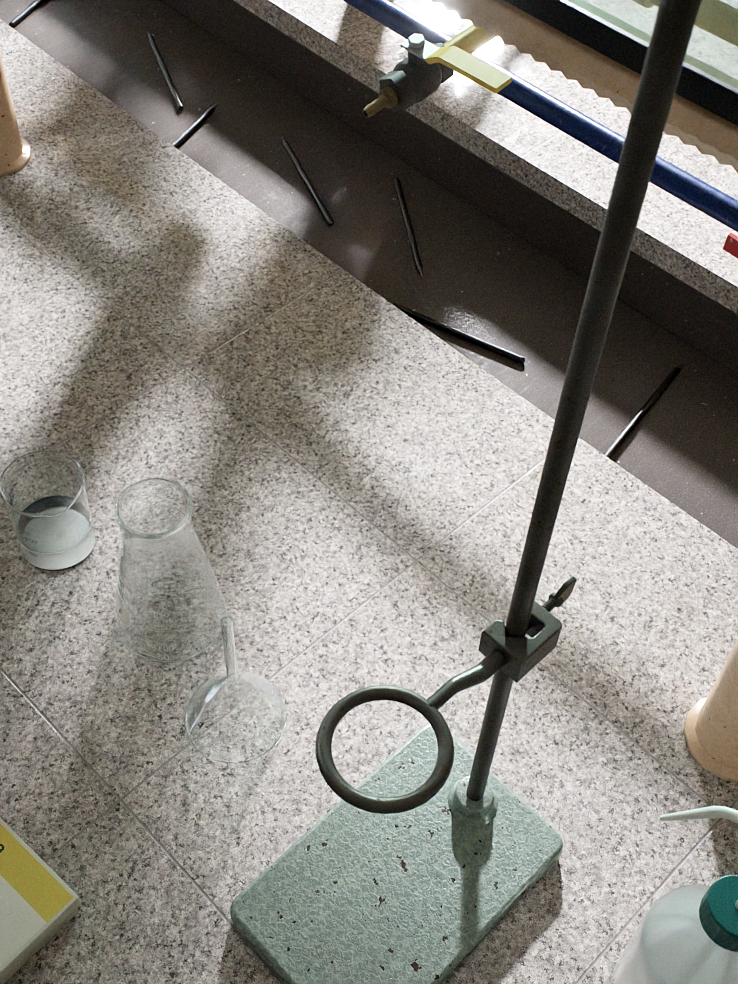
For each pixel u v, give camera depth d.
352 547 0.998
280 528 1.007
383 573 0.983
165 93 1.548
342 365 1.127
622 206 0.433
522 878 0.816
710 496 1.175
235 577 0.975
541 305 1.334
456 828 0.835
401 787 0.852
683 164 1.332
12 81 1.378
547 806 0.865
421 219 1.417
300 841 0.826
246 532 1.004
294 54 1.524
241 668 0.924
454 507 1.028
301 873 0.812
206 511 1.016
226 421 1.079
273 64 1.567
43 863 0.802
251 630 0.945
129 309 1.162
